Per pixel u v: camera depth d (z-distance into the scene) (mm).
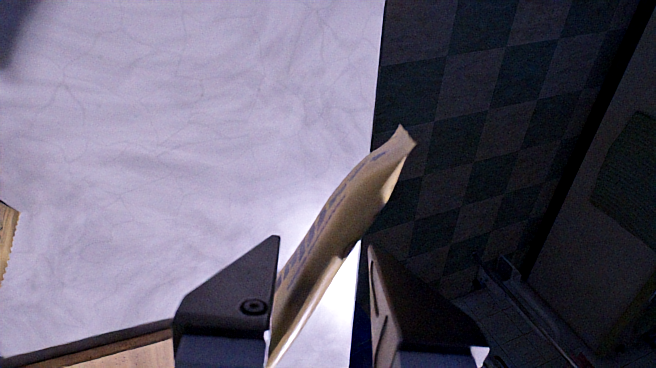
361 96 271
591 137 1792
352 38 245
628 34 1564
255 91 241
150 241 272
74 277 264
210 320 116
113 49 200
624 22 1541
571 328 2141
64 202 234
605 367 1982
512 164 1772
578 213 1939
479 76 1412
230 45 220
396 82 1291
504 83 1478
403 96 1333
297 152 277
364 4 236
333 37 240
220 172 262
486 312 2204
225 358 111
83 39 193
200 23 208
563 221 2027
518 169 1810
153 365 327
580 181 1892
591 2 1419
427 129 1458
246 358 112
